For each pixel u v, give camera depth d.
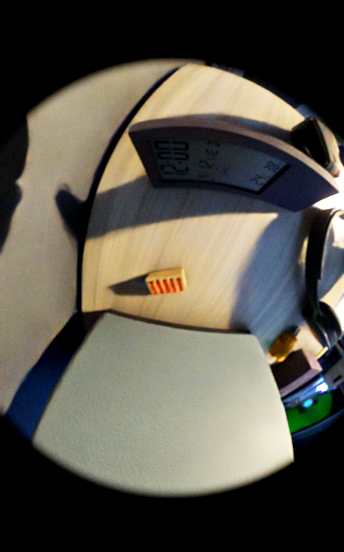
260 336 0.164
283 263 0.113
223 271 0.125
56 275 0.108
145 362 0.096
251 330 0.158
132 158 0.083
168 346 0.116
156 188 0.097
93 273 0.138
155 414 0.056
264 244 0.108
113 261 0.130
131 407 0.058
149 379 0.082
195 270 0.127
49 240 0.081
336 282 0.109
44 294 0.094
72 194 0.083
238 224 0.104
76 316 0.181
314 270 0.085
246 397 0.067
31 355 0.071
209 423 0.050
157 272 0.128
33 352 0.076
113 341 0.108
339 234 0.077
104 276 0.139
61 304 0.130
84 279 0.143
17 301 0.056
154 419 0.052
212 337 0.133
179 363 0.100
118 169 0.088
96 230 0.116
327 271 0.106
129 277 0.136
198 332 0.140
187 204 0.101
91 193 0.108
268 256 0.113
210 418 0.054
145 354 0.104
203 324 0.157
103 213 0.108
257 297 0.134
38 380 0.074
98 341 0.103
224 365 0.100
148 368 0.091
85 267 0.136
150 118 0.060
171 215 0.107
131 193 0.099
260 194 0.077
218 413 0.058
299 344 0.179
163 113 0.057
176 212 0.105
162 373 0.089
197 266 0.125
